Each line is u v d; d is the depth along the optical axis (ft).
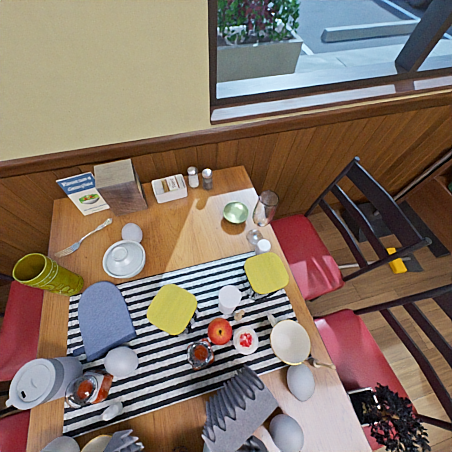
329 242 5.110
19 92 1.786
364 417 2.167
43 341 1.854
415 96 2.966
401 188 5.517
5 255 3.625
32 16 1.451
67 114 2.023
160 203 2.580
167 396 1.677
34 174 2.456
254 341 1.727
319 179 4.133
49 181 2.588
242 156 3.069
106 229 2.395
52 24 1.506
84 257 2.231
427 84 2.883
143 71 1.887
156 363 1.781
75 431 1.568
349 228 5.292
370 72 2.843
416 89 2.818
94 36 1.614
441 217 4.680
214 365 1.783
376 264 2.507
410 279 4.710
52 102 1.909
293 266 3.119
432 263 4.903
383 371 2.522
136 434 1.577
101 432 1.579
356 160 2.539
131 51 1.747
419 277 4.736
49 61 1.669
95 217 2.467
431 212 4.846
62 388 1.492
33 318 2.716
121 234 2.368
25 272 1.688
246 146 2.927
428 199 4.845
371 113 2.967
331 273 3.085
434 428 3.506
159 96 2.099
